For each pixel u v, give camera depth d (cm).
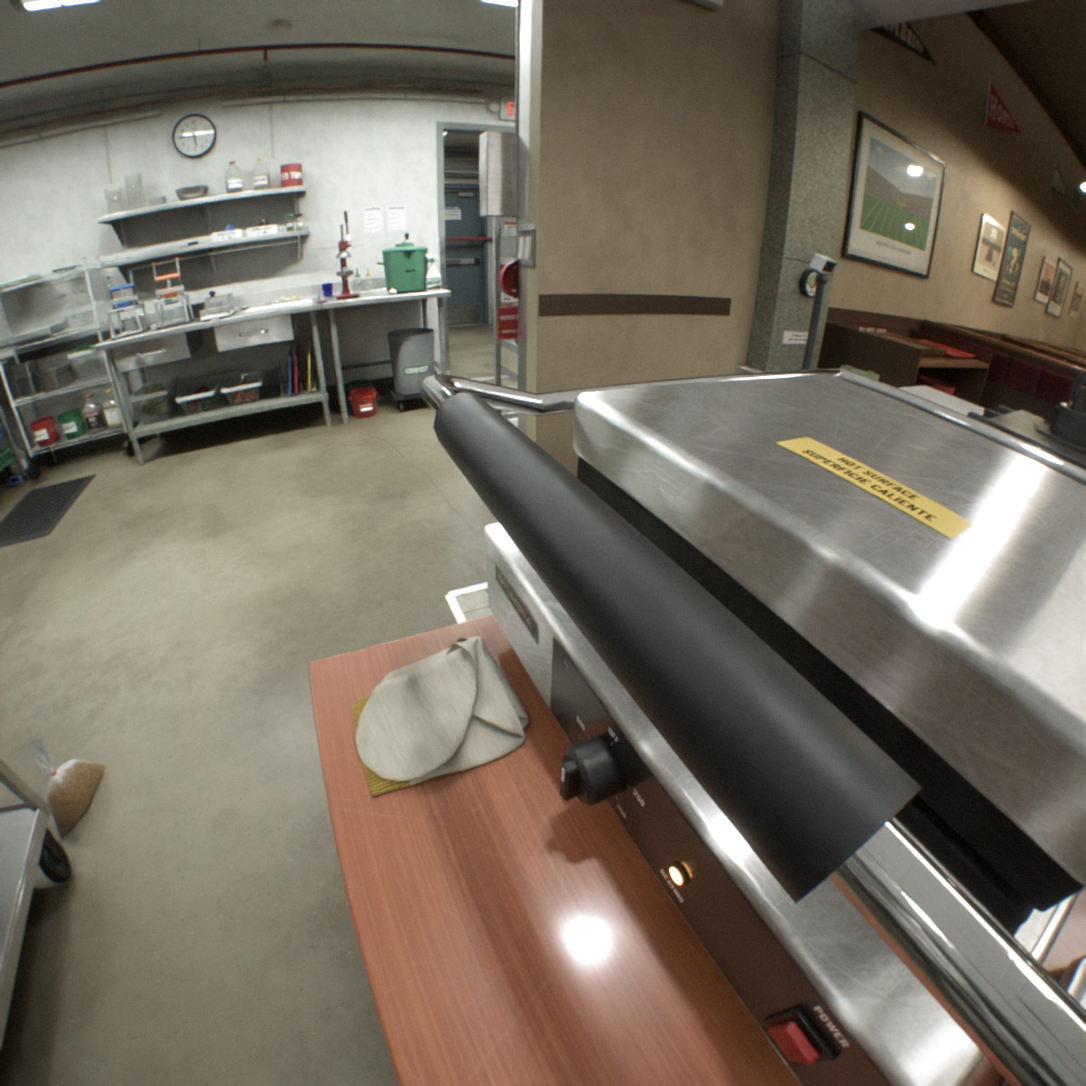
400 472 276.4
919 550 16.8
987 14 137.9
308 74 259.4
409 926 21.5
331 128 287.6
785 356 176.8
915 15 104.8
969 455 26.6
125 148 228.8
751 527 20.6
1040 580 14.9
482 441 18.3
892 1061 9.0
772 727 7.5
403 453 299.9
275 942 77.8
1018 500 21.1
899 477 22.8
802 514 19.1
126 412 267.8
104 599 169.0
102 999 57.4
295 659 152.4
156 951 69.5
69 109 195.0
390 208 337.0
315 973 73.8
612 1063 15.7
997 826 11.5
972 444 28.6
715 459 23.6
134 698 129.2
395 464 285.8
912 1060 8.8
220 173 269.8
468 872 24.6
